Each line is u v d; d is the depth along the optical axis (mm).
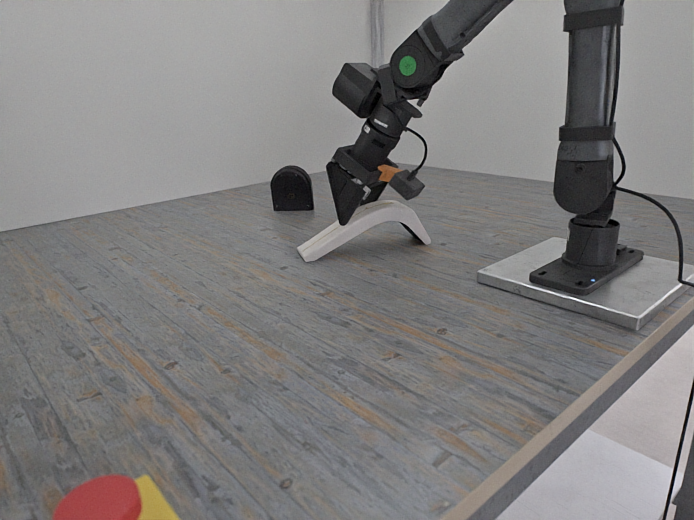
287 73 1442
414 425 424
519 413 433
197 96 1286
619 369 507
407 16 1518
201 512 348
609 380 494
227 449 406
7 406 475
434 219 1020
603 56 582
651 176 1131
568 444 489
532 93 1288
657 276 654
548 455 461
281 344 564
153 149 1245
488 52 1351
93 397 483
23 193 1087
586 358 510
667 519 1395
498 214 1034
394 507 344
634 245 821
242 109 1376
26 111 1056
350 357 531
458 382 480
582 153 620
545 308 620
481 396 458
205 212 1159
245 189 1388
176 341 581
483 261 782
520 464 399
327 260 818
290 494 359
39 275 810
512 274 682
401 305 646
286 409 452
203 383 497
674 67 1046
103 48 1123
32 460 404
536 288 638
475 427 418
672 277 649
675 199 1086
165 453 405
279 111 1453
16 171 1069
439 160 1567
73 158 1134
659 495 1178
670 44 1041
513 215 1022
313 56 1485
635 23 1079
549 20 1211
